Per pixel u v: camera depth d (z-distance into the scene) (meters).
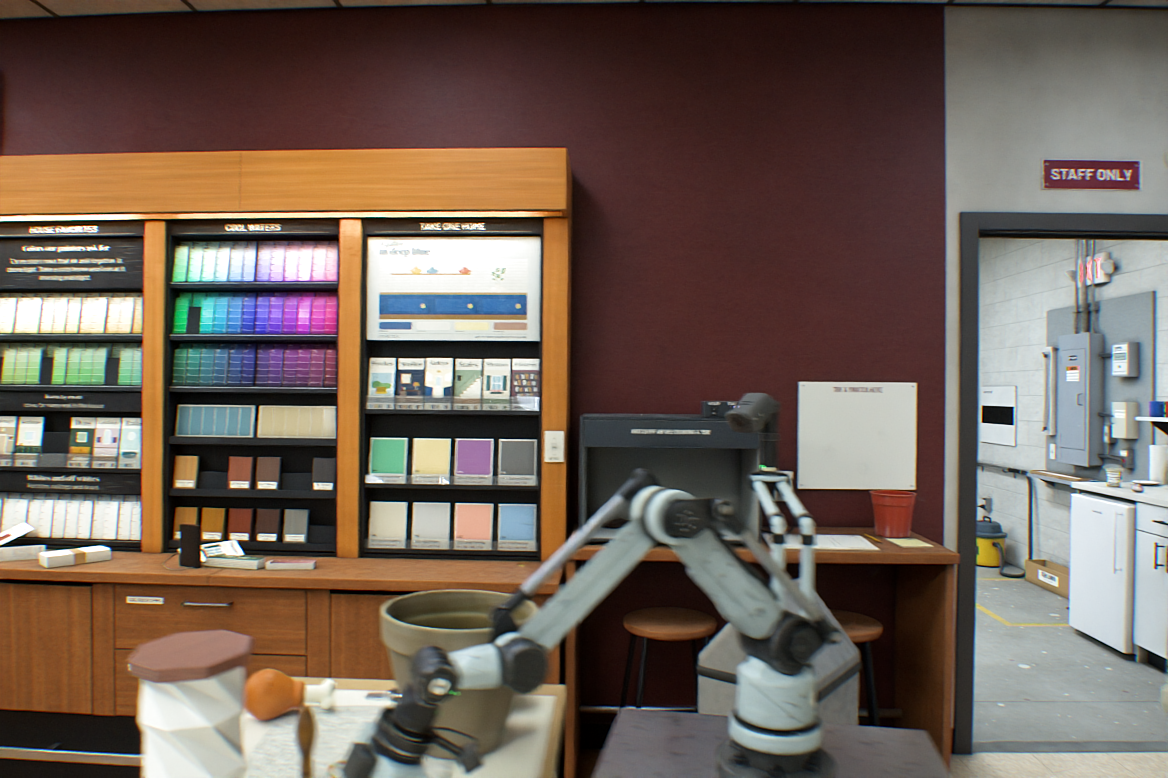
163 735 0.837
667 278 3.192
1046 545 6.142
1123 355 5.058
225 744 0.863
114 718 2.775
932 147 3.152
